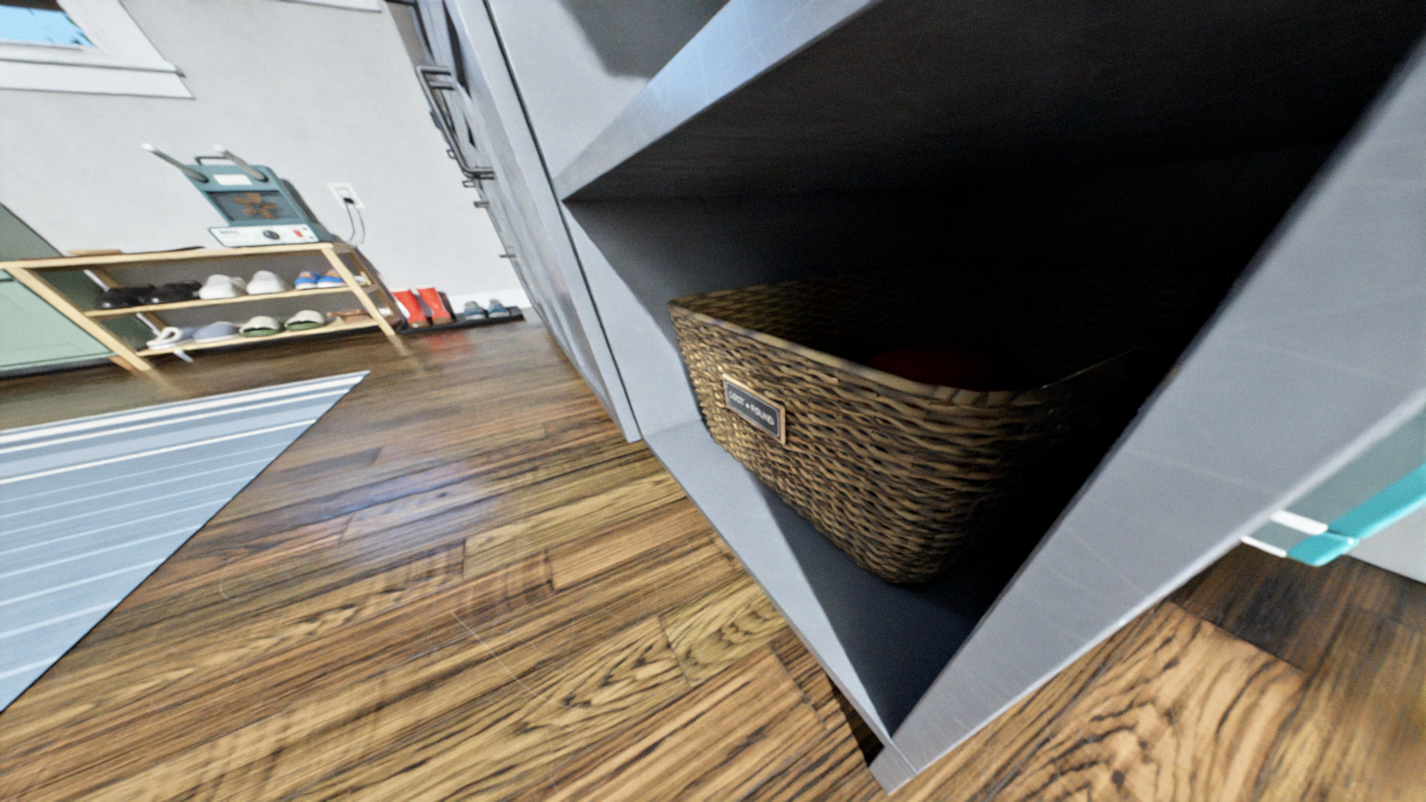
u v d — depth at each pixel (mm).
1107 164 361
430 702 320
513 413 854
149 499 625
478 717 308
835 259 523
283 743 300
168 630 400
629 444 694
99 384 1300
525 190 349
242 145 1482
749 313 464
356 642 374
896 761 208
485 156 546
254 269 1666
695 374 417
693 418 552
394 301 1953
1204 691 292
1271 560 391
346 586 438
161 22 1276
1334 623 331
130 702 336
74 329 1348
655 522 502
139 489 655
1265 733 267
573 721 301
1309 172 327
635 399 486
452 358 1312
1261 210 354
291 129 1518
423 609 403
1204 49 92
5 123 1240
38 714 332
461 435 771
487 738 294
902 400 170
